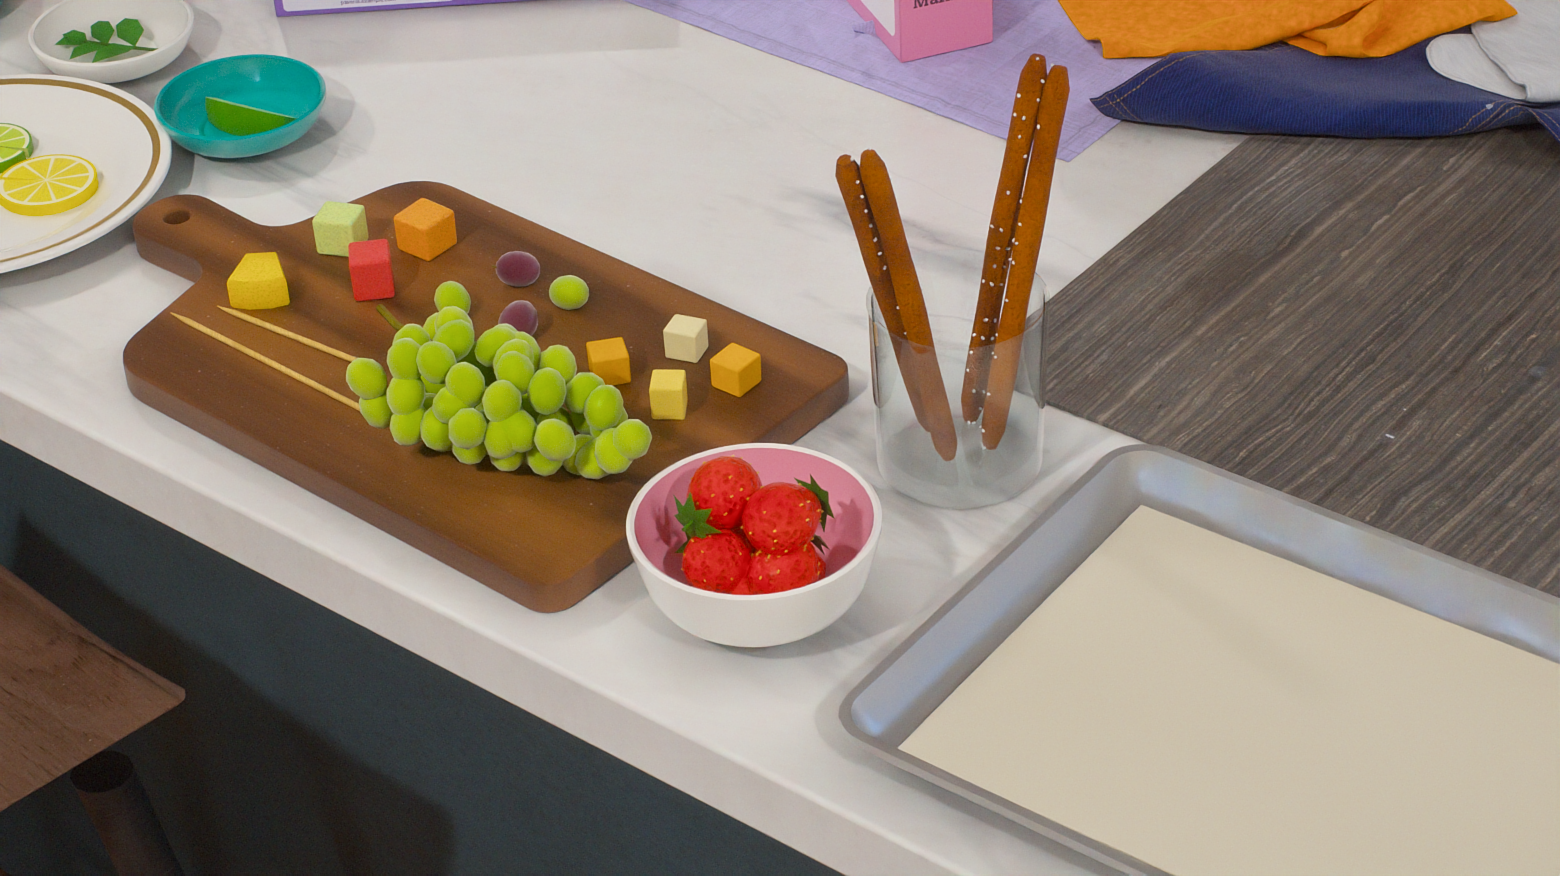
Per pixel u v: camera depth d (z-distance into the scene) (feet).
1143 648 4.313
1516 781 4.059
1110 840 4.003
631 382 4.827
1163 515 4.558
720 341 4.909
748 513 4.294
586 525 4.532
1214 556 4.473
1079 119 5.535
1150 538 4.515
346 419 4.780
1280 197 5.281
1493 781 4.061
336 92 5.744
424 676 6.472
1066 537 4.506
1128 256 5.151
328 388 4.851
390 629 4.596
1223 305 5.019
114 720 5.577
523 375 4.554
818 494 4.352
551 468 4.567
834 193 5.372
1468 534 4.503
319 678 6.759
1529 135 5.411
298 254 5.177
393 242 5.195
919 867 4.046
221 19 6.000
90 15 5.949
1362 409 4.768
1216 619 4.357
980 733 4.183
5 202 5.407
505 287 5.066
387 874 7.012
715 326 4.944
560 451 4.505
